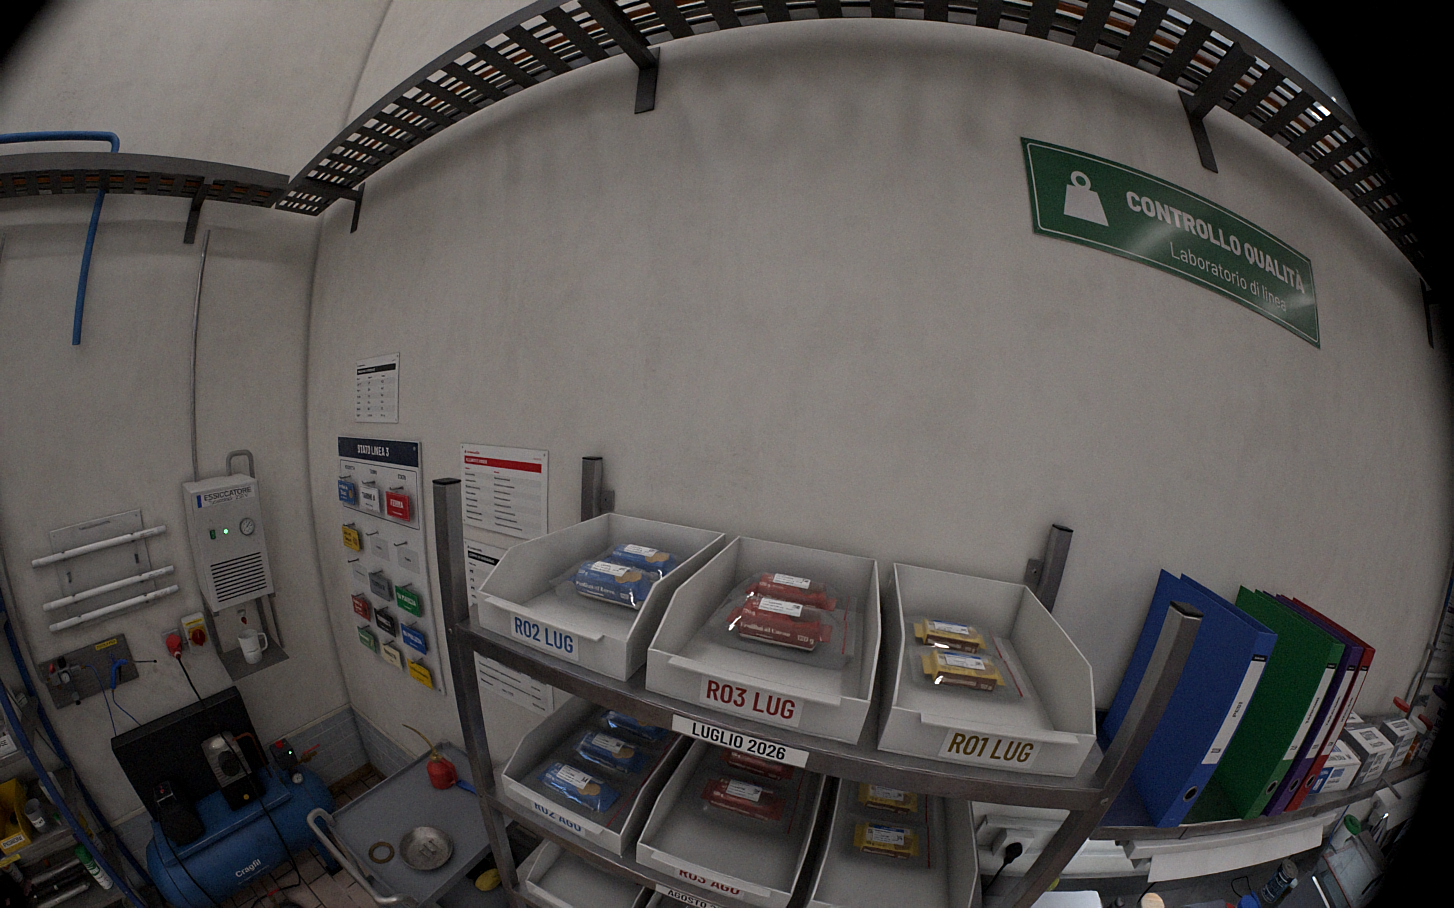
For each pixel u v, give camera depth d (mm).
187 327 920
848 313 656
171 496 988
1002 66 393
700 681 462
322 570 1639
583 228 820
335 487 1441
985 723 339
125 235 558
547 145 813
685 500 845
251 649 1199
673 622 533
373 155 920
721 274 730
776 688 415
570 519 967
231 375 1141
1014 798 315
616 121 735
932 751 366
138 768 705
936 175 530
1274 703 212
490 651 574
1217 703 256
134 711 800
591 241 819
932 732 364
